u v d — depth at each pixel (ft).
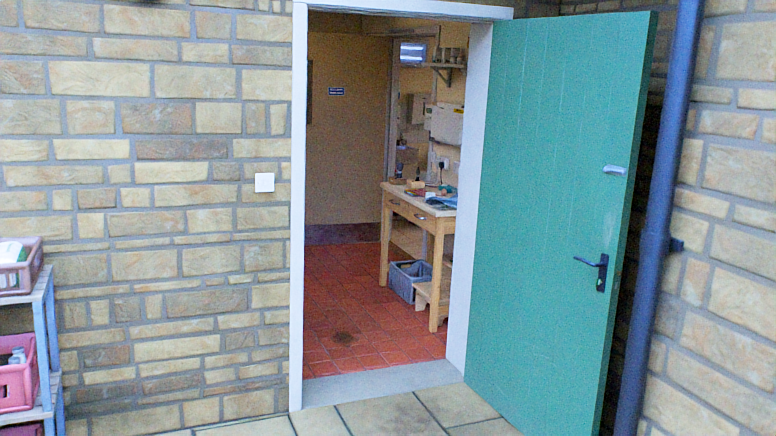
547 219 9.405
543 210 9.475
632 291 9.571
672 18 8.614
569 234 8.987
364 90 19.395
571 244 8.962
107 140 8.588
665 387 6.090
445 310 14.085
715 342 5.536
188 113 8.904
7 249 7.766
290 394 10.571
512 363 10.439
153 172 8.907
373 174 20.165
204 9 8.664
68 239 8.702
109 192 8.751
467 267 11.865
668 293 6.008
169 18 8.516
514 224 10.154
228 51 8.916
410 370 12.307
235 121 9.177
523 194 9.893
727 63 5.290
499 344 10.748
